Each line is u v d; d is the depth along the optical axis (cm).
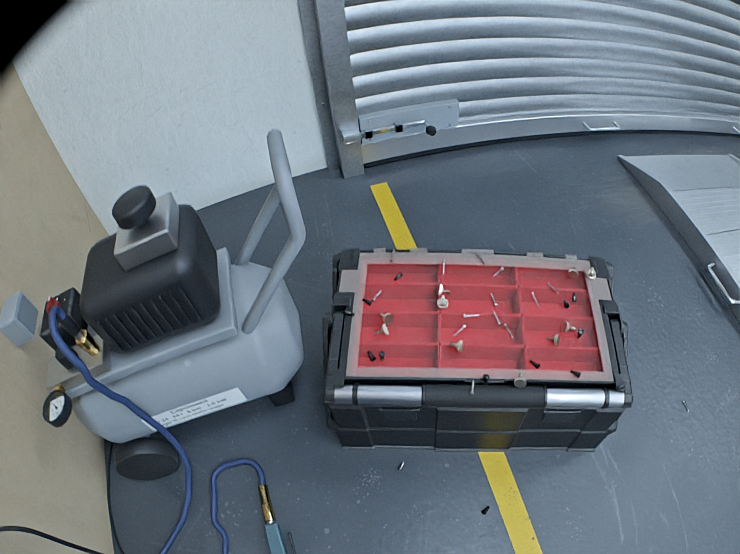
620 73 117.6
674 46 106.6
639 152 139.2
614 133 143.1
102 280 55.2
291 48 94.0
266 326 74.1
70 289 65.7
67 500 75.1
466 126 127.5
